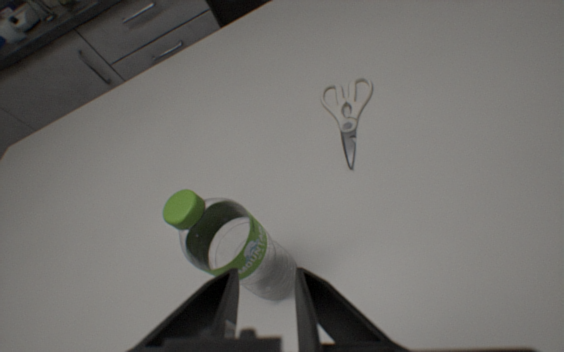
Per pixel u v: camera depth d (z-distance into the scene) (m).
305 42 0.649
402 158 0.374
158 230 0.460
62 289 0.460
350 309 0.089
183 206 0.182
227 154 0.511
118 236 0.487
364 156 0.398
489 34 0.451
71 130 0.846
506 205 0.295
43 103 1.143
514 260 0.265
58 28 0.943
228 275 0.107
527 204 0.289
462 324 0.251
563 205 0.277
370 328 0.083
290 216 0.384
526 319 0.238
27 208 0.662
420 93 0.430
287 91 0.560
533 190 0.294
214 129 0.574
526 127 0.337
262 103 0.567
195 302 0.093
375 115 0.437
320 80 0.542
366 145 0.409
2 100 1.089
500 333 0.239
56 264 0.503
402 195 0.343
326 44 0.611
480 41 0.449
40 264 0.520
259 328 0.312
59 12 1.128
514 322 0.239
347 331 0.094
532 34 0.419
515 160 0.319
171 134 0.623
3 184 0.793
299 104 0.521
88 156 0.705
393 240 0.316
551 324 0.231
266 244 0.243
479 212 0.301
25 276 0.515
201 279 0.376
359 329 0.088
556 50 0.387
